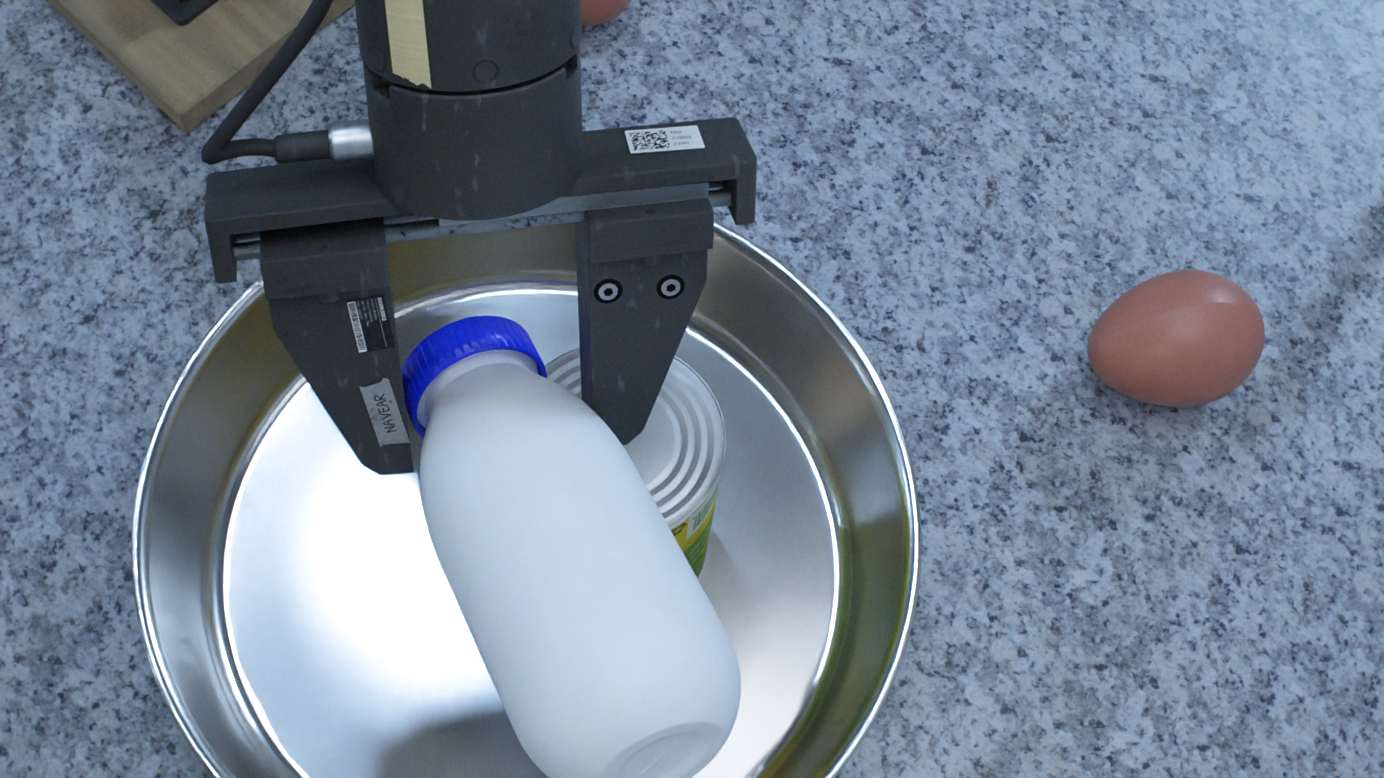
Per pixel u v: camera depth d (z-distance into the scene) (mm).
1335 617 678
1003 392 714
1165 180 767
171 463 625
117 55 742
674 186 449
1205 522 693
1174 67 797
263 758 613
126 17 751
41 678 632
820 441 686
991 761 644
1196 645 669
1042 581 678
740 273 678
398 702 632
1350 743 654
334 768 619
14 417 680
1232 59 802
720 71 777
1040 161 767
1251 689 662
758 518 675
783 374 693
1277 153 779
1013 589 675
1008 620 669
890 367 715
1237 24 812
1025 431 706
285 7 757
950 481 694
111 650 640
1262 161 776
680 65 777
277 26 752
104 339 698
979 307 731
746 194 454
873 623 630
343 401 468
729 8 793
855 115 771
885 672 598
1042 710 654
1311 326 738
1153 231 754
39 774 616
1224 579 682
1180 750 649
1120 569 682
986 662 661
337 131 426
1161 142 777
